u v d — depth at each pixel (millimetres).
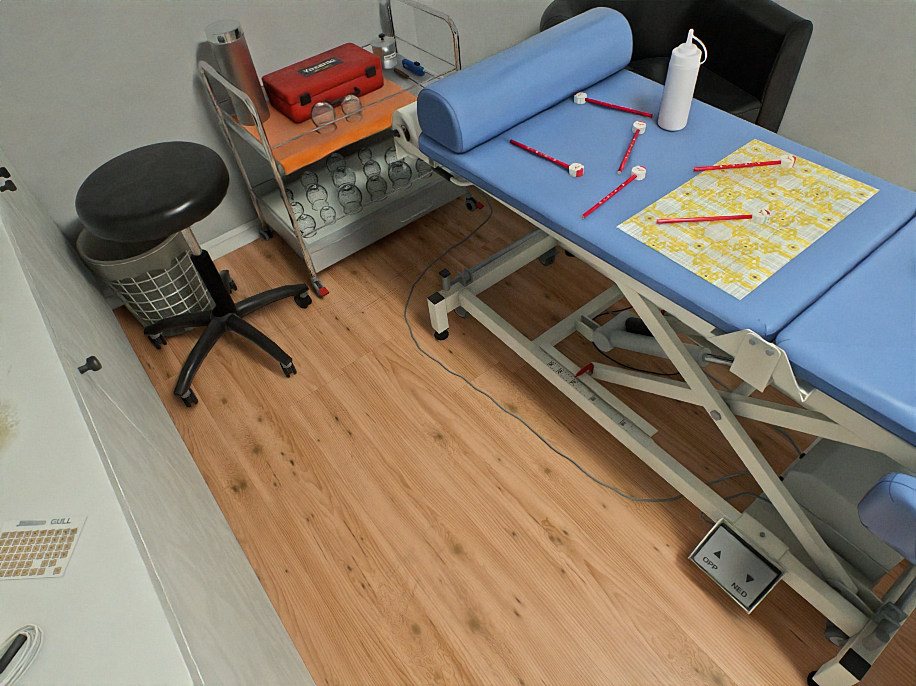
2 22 1504
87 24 1613
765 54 1865
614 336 1608
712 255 1001
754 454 1168
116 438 774
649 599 1310
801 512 1162
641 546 1389
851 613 1115
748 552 1203
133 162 1492
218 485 1589
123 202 1378
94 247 1834
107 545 571
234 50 1677
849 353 846
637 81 1424
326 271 2130
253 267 2179
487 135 1272
